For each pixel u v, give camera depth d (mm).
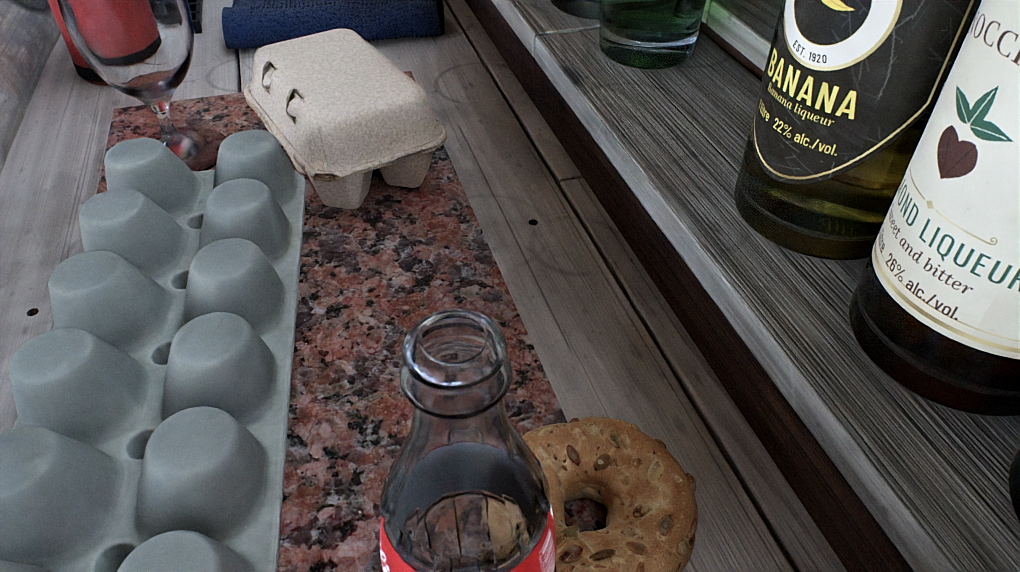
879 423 282
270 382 295
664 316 415
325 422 355
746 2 525
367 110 444
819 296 335
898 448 273
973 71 233
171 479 237
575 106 491
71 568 243
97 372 276
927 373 301
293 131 463
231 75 633
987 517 252
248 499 253
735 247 361
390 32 665
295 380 374
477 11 716
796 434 319
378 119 448
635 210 440
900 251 275
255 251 320
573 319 413
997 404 289
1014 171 226
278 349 318
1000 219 235
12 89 563
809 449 312
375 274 435
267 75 491
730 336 359
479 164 531
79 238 465
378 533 312
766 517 324
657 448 312
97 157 535
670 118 455
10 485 233
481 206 492
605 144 453
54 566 244
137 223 341
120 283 309
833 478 299
